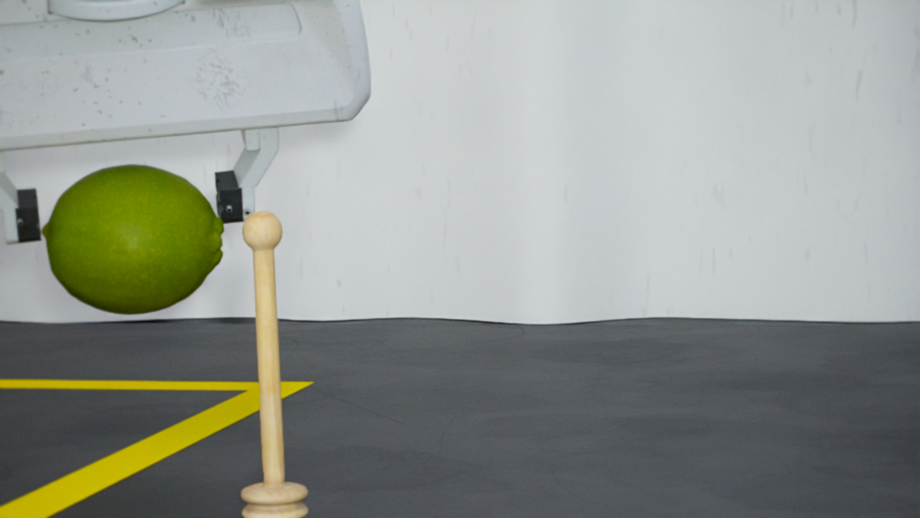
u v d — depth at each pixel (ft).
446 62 4.294
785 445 2.881
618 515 2.477
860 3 4.083
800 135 4.149
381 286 4.379
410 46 4.314
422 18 4.302
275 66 2.930
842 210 4.127
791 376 3.477
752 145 4.190
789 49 4.146
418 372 3.625
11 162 4.454
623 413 3.167
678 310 4.273
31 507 2.596
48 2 2.823
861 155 4.107
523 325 4.208
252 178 3.030
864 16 4.084
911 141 4.096
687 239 4.254
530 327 4.175
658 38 4.231
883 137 4.097
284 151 4.375
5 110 2.877
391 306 4.385
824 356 3.689
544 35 4.185
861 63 4.093
